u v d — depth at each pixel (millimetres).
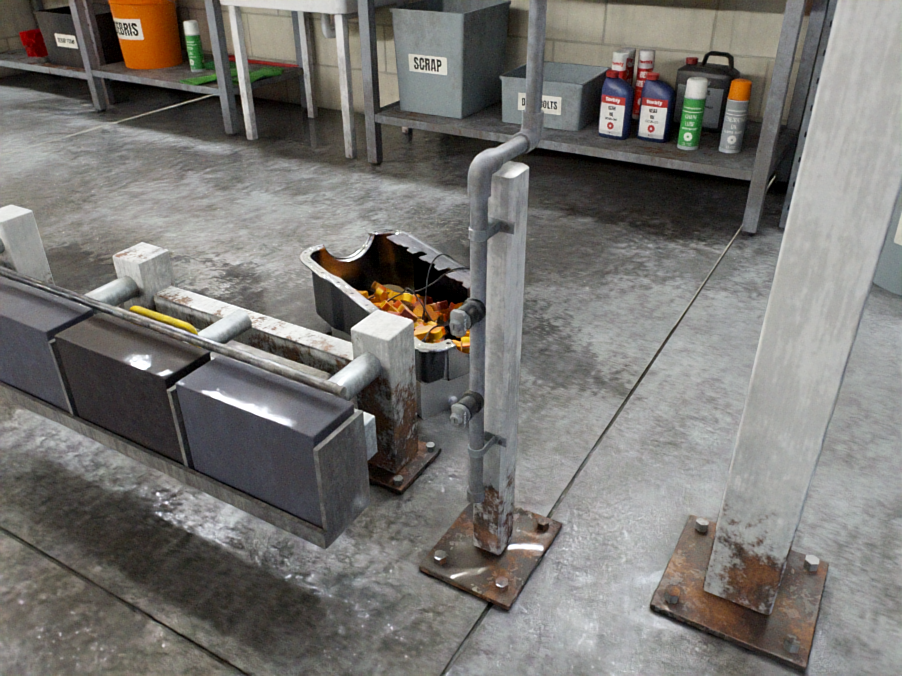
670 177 2823
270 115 3640
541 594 1176
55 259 2254
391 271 1973
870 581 1192
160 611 1156
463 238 2358
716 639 1103
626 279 2104
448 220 2485
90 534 1295
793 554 1225
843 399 1609
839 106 779
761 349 939
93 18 3663
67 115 3677
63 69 3922
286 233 2405
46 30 3935
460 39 2647
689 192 2686
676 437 1505
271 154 3112
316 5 2785
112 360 1184
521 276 1002
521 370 1717
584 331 1863
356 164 2991
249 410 1061
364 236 2378
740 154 2402
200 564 1235
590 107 2693
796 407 949
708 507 1336
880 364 1723
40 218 2535
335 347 1377
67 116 3661
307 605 1163
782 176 2727
